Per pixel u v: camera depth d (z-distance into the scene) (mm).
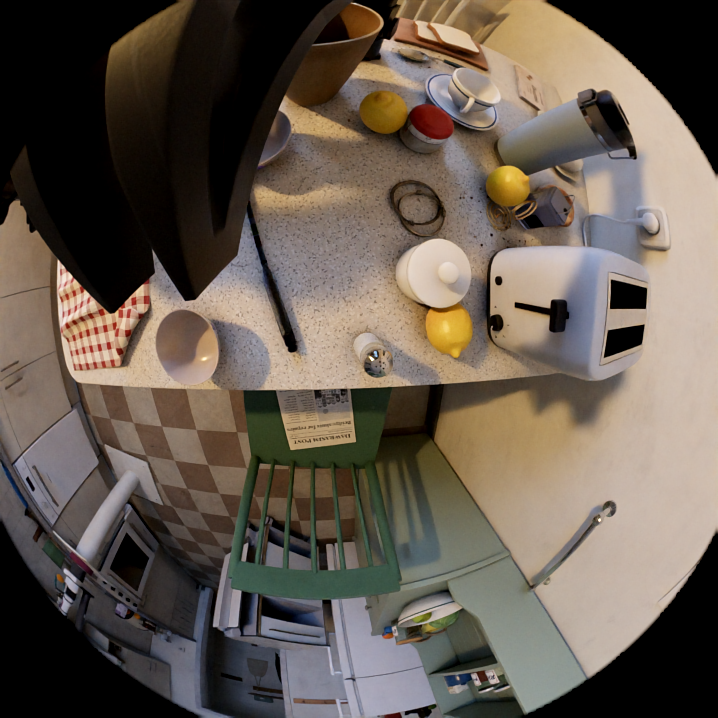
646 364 247
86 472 780
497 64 204
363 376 354
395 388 1212
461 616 630
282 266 295
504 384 729
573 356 202
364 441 735
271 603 825
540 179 302
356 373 351
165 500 1221
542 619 252
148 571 949
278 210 273
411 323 343
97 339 262
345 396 678
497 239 326
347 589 375
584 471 377
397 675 454
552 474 480
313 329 325
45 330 558
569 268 188
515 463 639
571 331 199
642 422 244
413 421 1286
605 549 226
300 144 248
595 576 207
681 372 157
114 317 262
